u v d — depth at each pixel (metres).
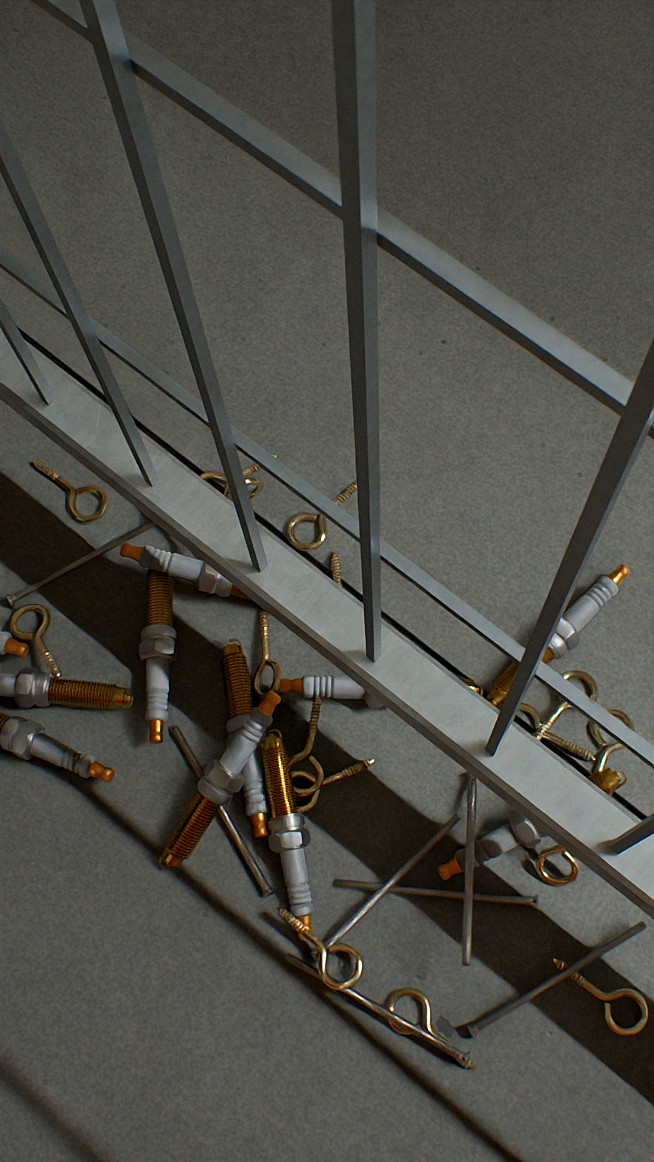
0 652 0.510
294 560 0.446
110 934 0.489
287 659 0.518
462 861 0.484
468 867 0.477
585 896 0.489
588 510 0.213
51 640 0.523
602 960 0.482
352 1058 0.474
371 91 0.163
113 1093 0.473
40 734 0.501
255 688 0.511
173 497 0.454
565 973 0.474
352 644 0.437
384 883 0.486
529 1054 0.473
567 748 0.502
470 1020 0.477
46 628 0.519
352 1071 0.473
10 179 0.284
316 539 0.530
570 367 0.188
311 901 0.491
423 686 0.432
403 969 0.483
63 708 0.515
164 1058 0.476
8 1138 0.469
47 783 0.506
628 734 0.323
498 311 0.190
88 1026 0.480
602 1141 0.464
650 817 0.356
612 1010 0.477
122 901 0.492
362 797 0.502
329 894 0.491
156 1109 0.471
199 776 0.502
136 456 0.432
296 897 0.482
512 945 0.484
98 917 0.491
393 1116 0.468
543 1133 0.465
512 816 0.482
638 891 0.412
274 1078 0.473
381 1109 0.469
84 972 0.485
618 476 0.196
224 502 0.453
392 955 0.484
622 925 0.485
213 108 0.202
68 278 0.326
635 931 0.476
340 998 0.480
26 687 0.503
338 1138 0.466
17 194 0.289
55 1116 0.471
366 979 0.482
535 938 0.485
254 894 0.492
